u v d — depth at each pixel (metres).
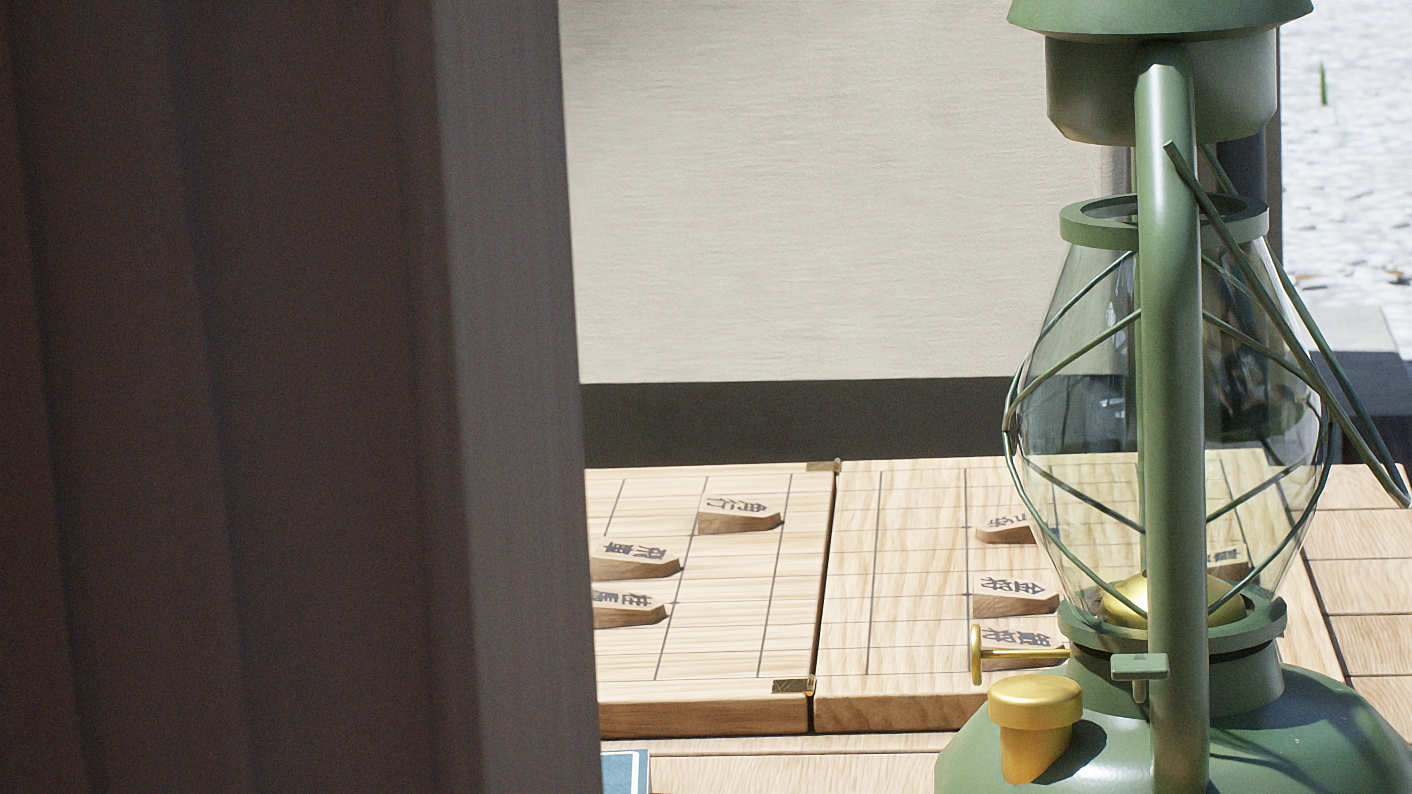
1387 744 0.972
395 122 0.453
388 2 0.450
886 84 1.862
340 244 0.456
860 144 1.861
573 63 1.894
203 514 0.466
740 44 1.880
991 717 0.955
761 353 1.850
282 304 0.459
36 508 0.469
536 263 0.533
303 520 0.465
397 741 0.471
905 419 2.142
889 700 1.123
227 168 0.456
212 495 0.466
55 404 0.465
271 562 0.467
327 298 0.458
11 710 0.475
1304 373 0.938
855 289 1.848
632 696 1.132
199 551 0.468
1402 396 3.390
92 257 0.460
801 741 1.122
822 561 1.276
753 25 1.880
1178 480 0.892
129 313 0.461
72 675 0.473
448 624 0.470
